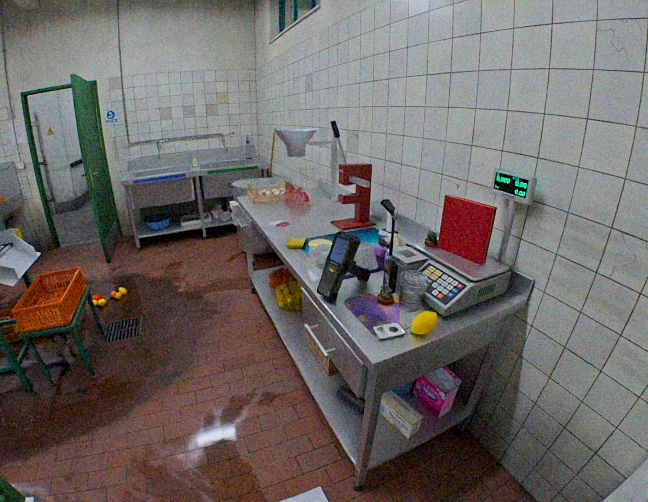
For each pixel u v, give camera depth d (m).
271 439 1.415
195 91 3.649
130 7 2.899
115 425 1.398
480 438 1.335
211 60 3.573
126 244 3.698
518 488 1.087
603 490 0.744
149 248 3.577
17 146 2.917
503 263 1.036
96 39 2.891
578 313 0.862
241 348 2.038
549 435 0.977
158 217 3.833
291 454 1.341
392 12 1.374
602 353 0.787
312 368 1.625
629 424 0.689
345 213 1.951
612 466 0.727
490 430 1.272
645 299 0.654
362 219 1.748
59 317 1.558
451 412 1.325
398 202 1.690
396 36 1.399
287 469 1.267
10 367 1.362
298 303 2.095
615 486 0.705
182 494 1.113
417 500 1.108
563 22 0.696
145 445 1.317
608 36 0.594
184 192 3.504
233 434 1.431
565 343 0.913
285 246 1.477
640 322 0.671
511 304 1.006
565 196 0.853
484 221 0.975
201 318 2.334
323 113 2.308
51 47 2.688
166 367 1.836
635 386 0.681
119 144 3.505
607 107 0.665
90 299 1.924
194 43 3.400
